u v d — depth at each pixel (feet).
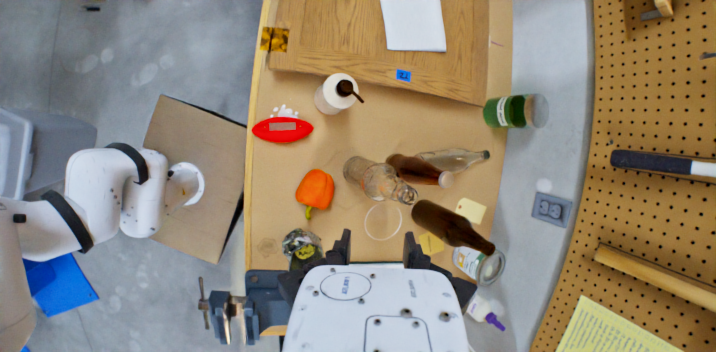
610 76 1.257
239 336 5.160
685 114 0.815
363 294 0.457
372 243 2.196
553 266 1.758
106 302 4.228
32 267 3.552
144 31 3.631
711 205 0.692
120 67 3.634
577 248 1.508
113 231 1.079
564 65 1.684
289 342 0.354
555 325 1.560
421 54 1.829
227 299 1.749
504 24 2.159
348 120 1.958
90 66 3.439
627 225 1.158
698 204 0.755
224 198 2.352
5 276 0.450
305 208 1.998
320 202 1.791
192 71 4.040
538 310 1.818
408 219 2.242
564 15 1.600
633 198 1.133
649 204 1.028
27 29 2.814
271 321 1.832
